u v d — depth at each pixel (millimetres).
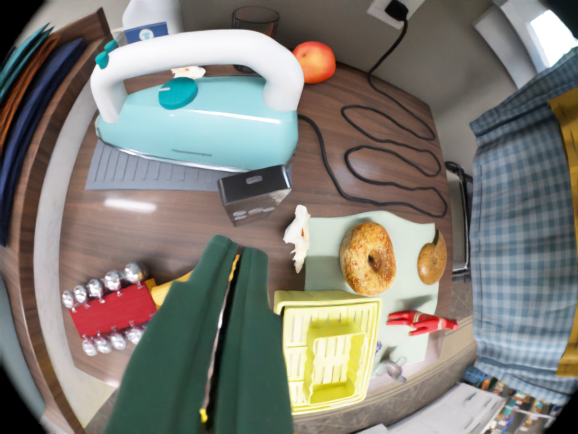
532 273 148
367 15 201
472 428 527
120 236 178
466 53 198
